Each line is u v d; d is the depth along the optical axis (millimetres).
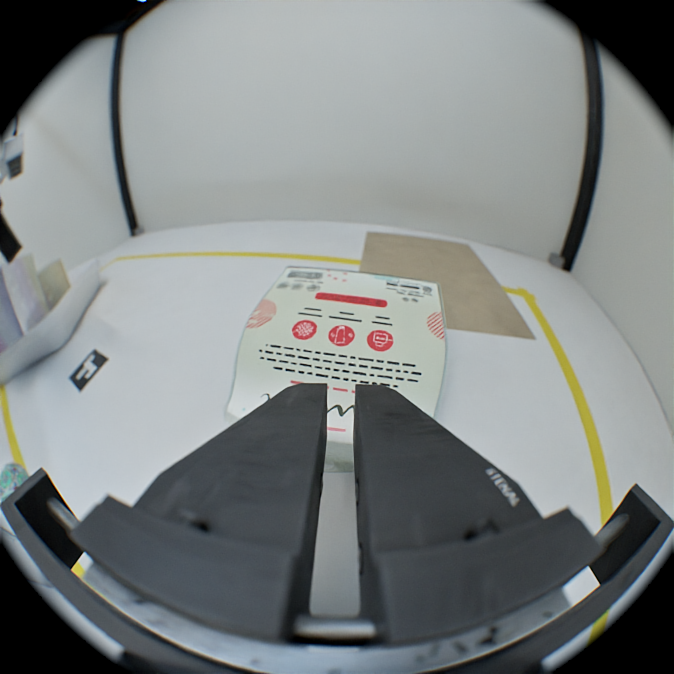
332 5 154
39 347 164
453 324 230
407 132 351
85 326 236
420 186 419
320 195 485
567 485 99
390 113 332
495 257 391
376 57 248
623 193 168
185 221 598
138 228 628
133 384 168
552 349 202
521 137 276
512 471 117
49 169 210
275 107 357
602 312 270
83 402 144
